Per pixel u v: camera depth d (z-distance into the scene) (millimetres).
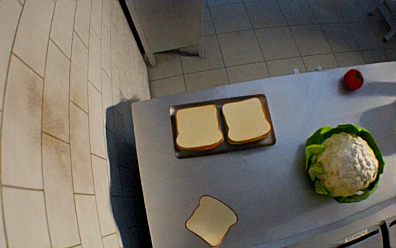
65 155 429
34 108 348
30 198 293
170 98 695
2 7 262
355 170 475
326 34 1816
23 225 259
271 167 636
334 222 582
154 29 1354
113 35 929
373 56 1761
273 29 1824
